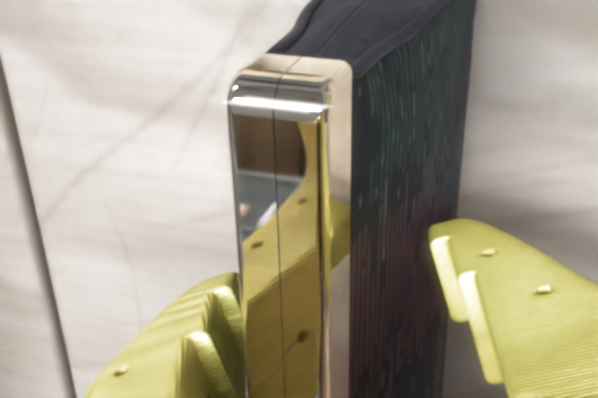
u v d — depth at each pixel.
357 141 0.071
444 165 0.100
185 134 0.151
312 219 0.065
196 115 0.148
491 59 0.123
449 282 0.088
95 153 0.161
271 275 0.070
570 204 0.129
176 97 0.147
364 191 0.075
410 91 0.080
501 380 0.081
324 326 0.070
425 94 0.085
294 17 0.131
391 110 0.076
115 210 0.166
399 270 0.089
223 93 0.143
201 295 0.091
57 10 0.148
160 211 0.162
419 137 0.086
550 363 0.059
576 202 0.128
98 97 0.154
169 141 0.153
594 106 0.120
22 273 0.186
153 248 0.168
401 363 0.098
